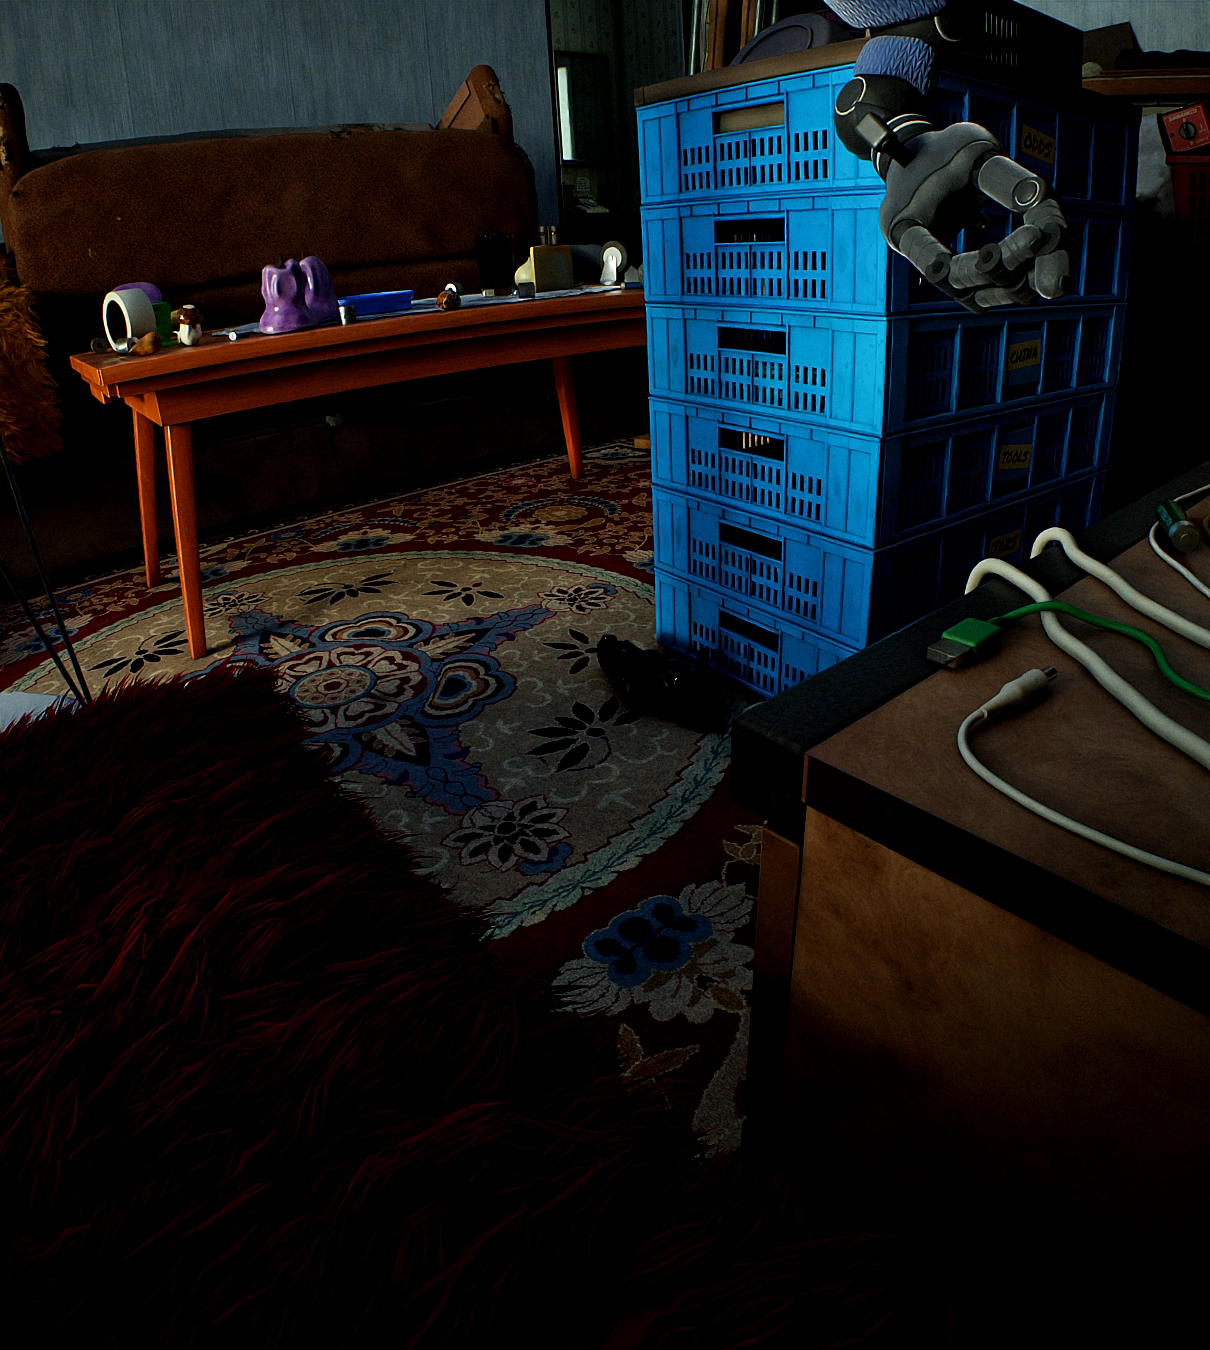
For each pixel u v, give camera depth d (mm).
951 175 567
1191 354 1820
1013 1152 245
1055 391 1099
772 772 282
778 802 284
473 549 1887
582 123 5108
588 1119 252
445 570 1779
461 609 1585
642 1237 211
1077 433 1181
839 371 928
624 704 1233
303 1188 215
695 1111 645
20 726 451
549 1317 180
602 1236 205
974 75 812
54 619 1697
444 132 2240
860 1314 205
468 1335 171
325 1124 227
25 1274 175
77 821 361
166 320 1510
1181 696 280
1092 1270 230
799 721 285
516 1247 193
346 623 1562
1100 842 215
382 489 2420
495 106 2380
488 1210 209
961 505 1057
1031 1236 247
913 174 581
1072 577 383
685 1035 713
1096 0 2336
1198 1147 191
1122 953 197
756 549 1361
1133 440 1815
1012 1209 251
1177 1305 206
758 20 1962
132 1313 175
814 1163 333
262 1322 170
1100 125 979
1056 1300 245
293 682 1360
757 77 872
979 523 1082
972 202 596
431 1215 204
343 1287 183
